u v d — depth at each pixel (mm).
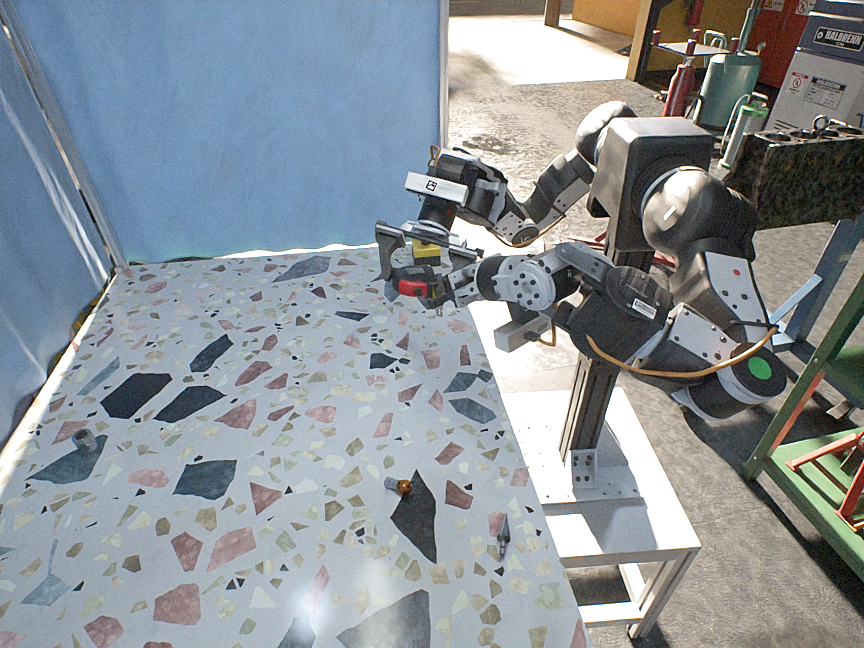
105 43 1017
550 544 704
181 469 801
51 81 1039
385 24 1081
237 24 1029
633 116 821
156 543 704
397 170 1279
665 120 725
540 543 705
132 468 802
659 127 698
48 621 624
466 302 635
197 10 1012
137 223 1233
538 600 645
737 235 587
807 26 3162
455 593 651
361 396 929
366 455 824
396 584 660
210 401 918
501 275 562
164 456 821
